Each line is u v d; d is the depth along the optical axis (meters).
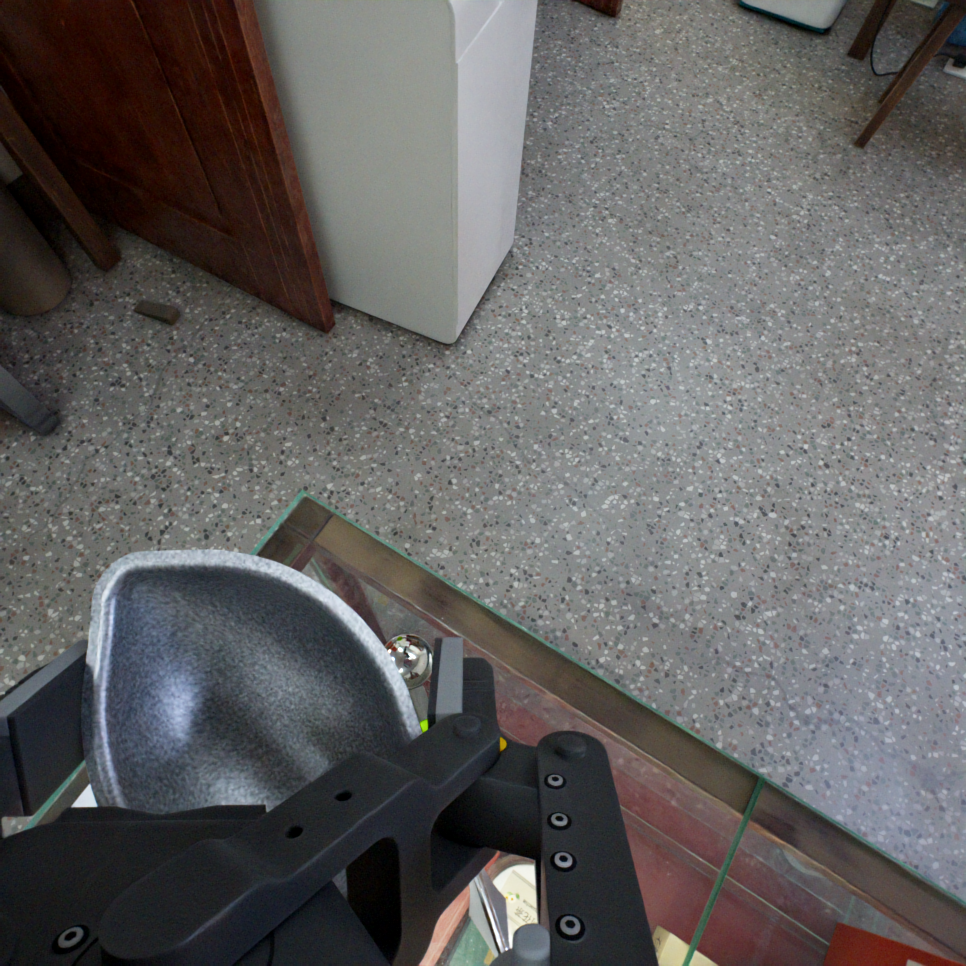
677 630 1.496
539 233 1.969
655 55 2.322
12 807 0.129
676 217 2.011
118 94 1.412
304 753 0.172
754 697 1.441
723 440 1.699
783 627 1.505
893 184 2.092
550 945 0.078
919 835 1.340
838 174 2.105
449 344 1.796
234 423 1.680
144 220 1.808
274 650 0.174
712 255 1.952
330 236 1.602
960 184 2.099
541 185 2.050
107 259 1.845
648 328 1.837
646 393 1.750
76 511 1.572
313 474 1.628
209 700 0.170
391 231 1.495
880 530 1.609
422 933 0.107
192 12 1.107
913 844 1.333
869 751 1.402
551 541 1.574
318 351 1.776
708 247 1.965
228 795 0.163
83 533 1.550
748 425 1.719
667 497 1.629
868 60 2.337
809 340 1.836
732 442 1.697
